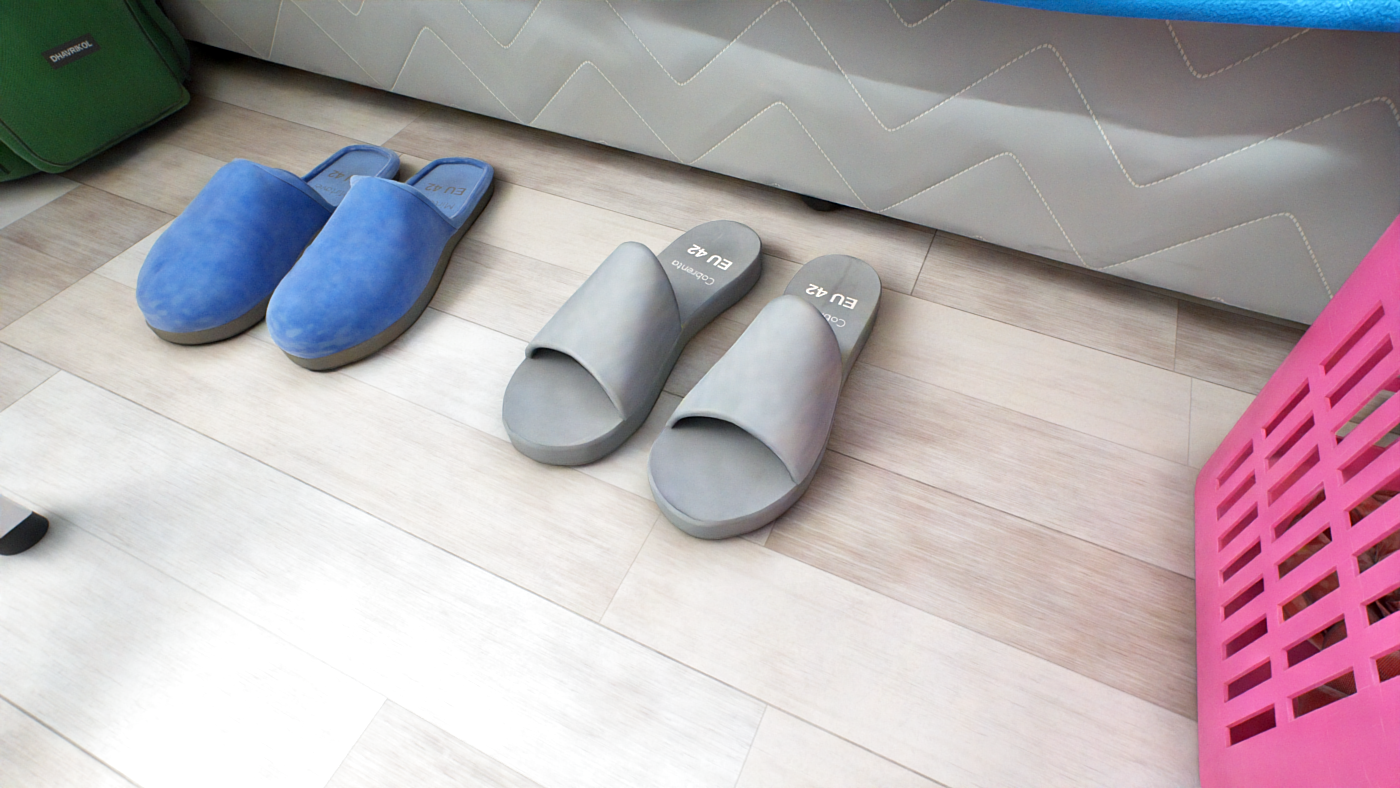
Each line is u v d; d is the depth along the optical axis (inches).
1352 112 16.18
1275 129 17.04
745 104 22.88
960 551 18.30
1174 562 17.99
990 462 19.99
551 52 24.61
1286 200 18.12
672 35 22.09
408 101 33.23
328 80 34.67
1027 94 18.85
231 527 19.12
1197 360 22.24
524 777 15.17
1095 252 21.50
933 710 15.88
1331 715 11.24
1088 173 19.76
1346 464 12.65
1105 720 15.67
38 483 20.14
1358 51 15.34
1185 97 17.32
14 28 25.64
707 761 15.31
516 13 23.98
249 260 23.32
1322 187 17.56
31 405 21.95
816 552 18.37
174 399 22.00
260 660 16.84
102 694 16.45
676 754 15.41
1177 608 17.24
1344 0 12.53
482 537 18.81
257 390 22.17
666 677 16.45
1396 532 15.55
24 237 27.20
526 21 24.05
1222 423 20.69
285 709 16.13
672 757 15.37
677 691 16.25
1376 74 15.51
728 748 15.47
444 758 15.43
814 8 19.55
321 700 16.24
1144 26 16.57
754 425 17.99
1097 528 18.63
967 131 20.36
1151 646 16.67
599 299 20.08
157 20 31.01
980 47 18.46
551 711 16.01
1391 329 12.34
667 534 18.78
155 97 30.34
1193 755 15.21
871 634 16.99
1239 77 16.55
